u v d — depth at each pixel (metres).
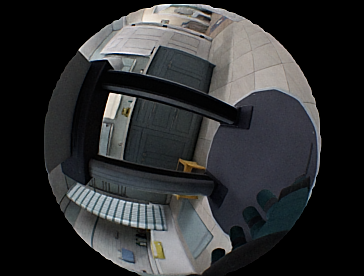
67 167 0.246
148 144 1.188
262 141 0.303
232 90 0.889
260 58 0.520
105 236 1.043
